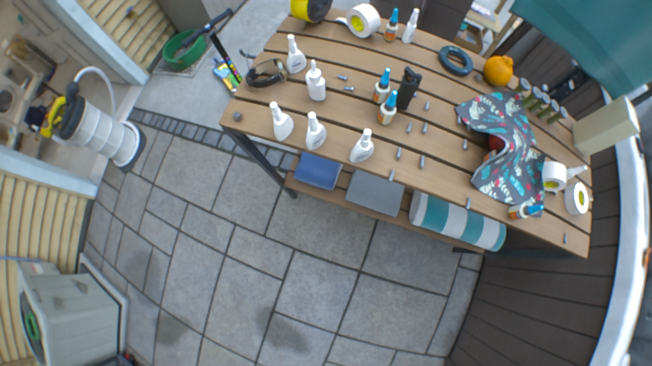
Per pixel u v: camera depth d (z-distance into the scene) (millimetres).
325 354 1023
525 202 360
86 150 1287
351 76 413
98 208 1182
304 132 391
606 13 106
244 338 1038
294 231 1150
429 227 726
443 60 406
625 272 242
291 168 900
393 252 1124
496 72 367
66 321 517
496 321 771
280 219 1162
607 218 371
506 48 1168
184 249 1132
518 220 356
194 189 1198
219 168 1220
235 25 1459
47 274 610
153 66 1392
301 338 1042
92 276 1007
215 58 1258
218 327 1048
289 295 1088
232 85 1258
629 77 157
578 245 339
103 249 1122
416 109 398
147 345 999
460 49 415
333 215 1163
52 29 506
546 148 385
